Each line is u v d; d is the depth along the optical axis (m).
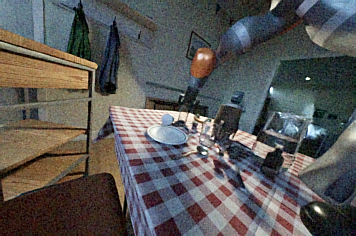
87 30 1.113
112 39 1.221
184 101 0.652
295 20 0.415
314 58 1.924
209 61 0.519
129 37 1.405
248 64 2.742
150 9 1.469
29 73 0.431
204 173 0.273
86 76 0.722
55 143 0.609
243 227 0.169
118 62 1.350
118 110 0.594
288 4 0.370
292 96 6.405
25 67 0.416
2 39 0.326
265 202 0.227
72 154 0.838
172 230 0.136
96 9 1.158
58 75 0.543
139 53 1.550
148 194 0.173
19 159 0.466
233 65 3.040
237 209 0.197
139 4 1.382
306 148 1.963
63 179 0.822
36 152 0.521
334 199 0.269
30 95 1.130
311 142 1.926
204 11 1.976
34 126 0.722
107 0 1.128
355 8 0.270
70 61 0.579
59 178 0.644
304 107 5.738
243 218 0.184
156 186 0.194
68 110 1.283
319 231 0.174
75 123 1.358
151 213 0.147
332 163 0.292
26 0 0.959
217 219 0.170
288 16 0.406
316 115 5.596
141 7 1.403
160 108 1.968
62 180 0.813
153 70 1.743
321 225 0.175
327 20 0.308
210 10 2.047
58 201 0.381
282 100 6.737
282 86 6.766
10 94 1.064
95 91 1.381
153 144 0.348
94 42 1.241
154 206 0.158
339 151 0.291
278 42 2.307
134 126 0.453
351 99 4.933
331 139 4.666
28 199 0.368
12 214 0.326
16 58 0.388
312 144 1.919
